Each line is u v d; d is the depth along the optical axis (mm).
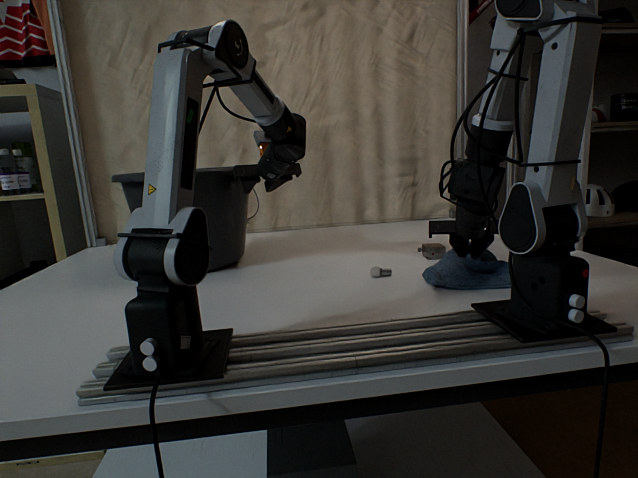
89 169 1381
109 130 1371
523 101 2090
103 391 450
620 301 654
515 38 506
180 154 470
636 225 2349
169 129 472
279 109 678
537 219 492
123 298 823
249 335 565
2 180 1439
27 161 1632
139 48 1332
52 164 1454
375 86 1449
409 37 1433
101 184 1401
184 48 477
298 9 1366
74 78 1324
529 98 2078
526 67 539
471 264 799
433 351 490
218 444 1388
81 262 1173
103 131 1373
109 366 497
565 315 503
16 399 472
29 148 1639
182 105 472
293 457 936
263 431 1442
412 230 1355
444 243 1139
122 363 490
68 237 1528
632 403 1821
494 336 516
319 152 1466
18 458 451
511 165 1149
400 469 1229
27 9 1716
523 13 469
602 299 667
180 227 454
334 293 778
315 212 1502
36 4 1710
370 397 490
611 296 677
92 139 1369
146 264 457
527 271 527
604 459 1509
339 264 984
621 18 1768
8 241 1754
